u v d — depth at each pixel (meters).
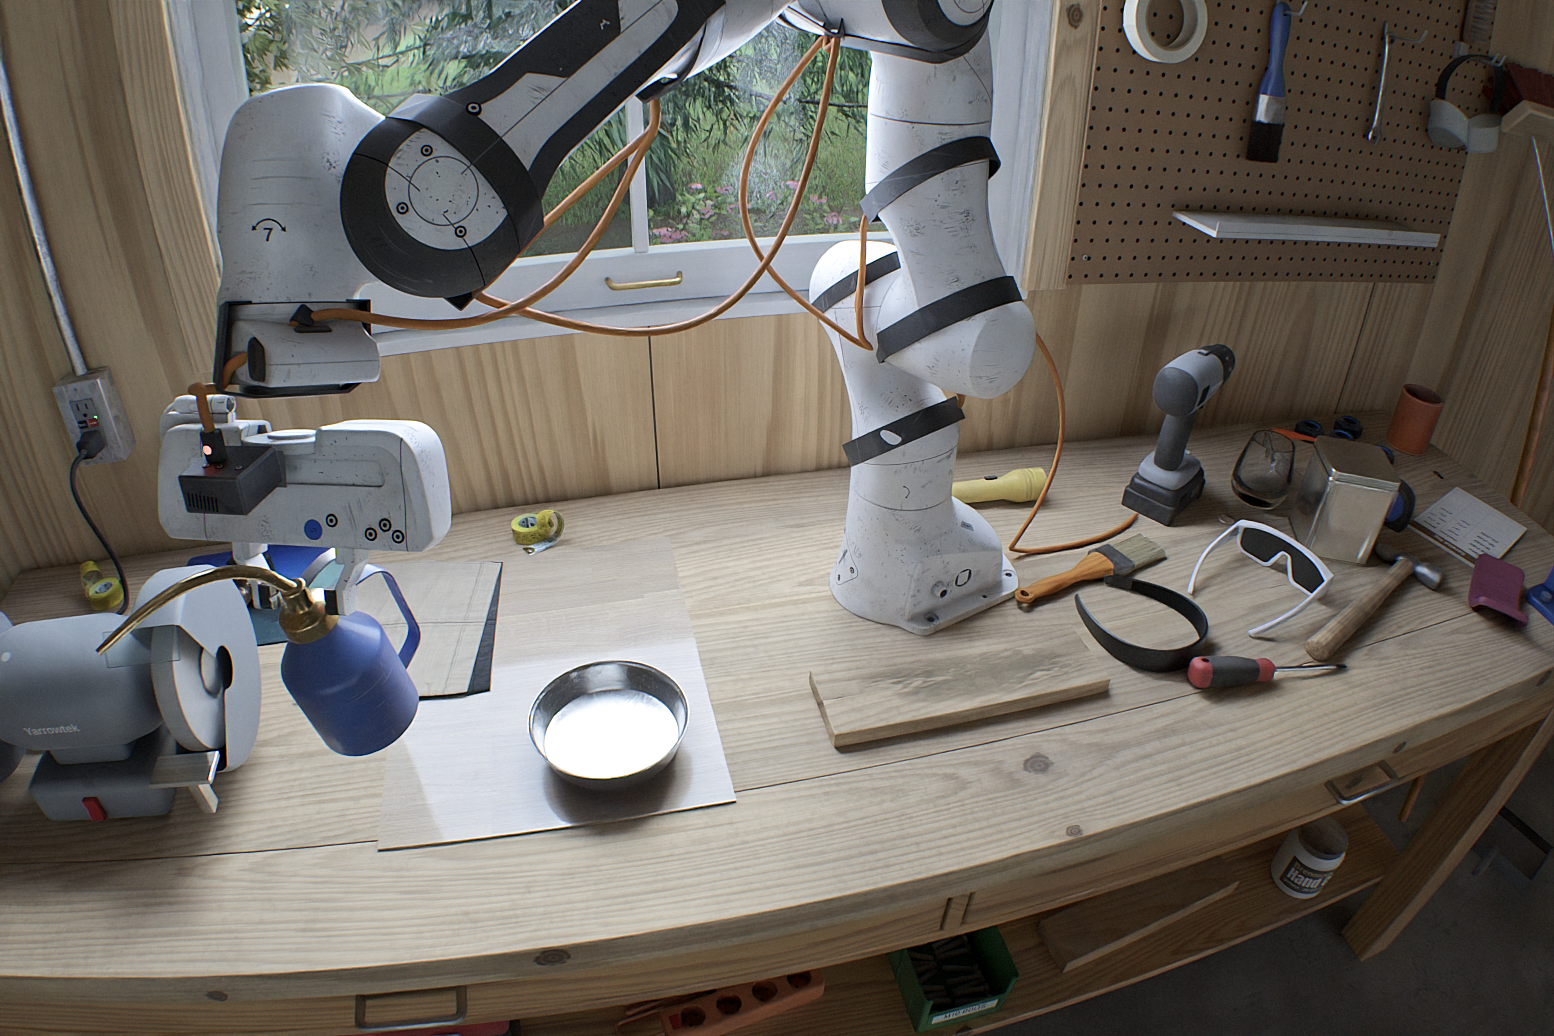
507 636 0.954
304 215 0.451
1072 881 0.851
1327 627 0.922
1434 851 1.267
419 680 0.888
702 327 1.103
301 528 0.504
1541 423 1.300
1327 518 1.036
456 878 0.701
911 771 0.805
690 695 0.885
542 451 1.148
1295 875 1.359
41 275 0.853
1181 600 0.977
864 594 0.977
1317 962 1.453
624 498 1.188
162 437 0.510
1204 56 1.001
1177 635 0.954
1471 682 0.863
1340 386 1.406
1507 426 1.601
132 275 0.889
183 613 0.660
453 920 0.667
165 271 0.886
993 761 0.813
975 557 0.977
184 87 0.796
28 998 0.581
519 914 0.676
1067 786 0.784
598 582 1.034
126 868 0.674
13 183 0.786
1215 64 1.010
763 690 0.895
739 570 1.059
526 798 0.773
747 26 0.537
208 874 0.681
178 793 0.752
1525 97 1.042
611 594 1.016
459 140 0.402
